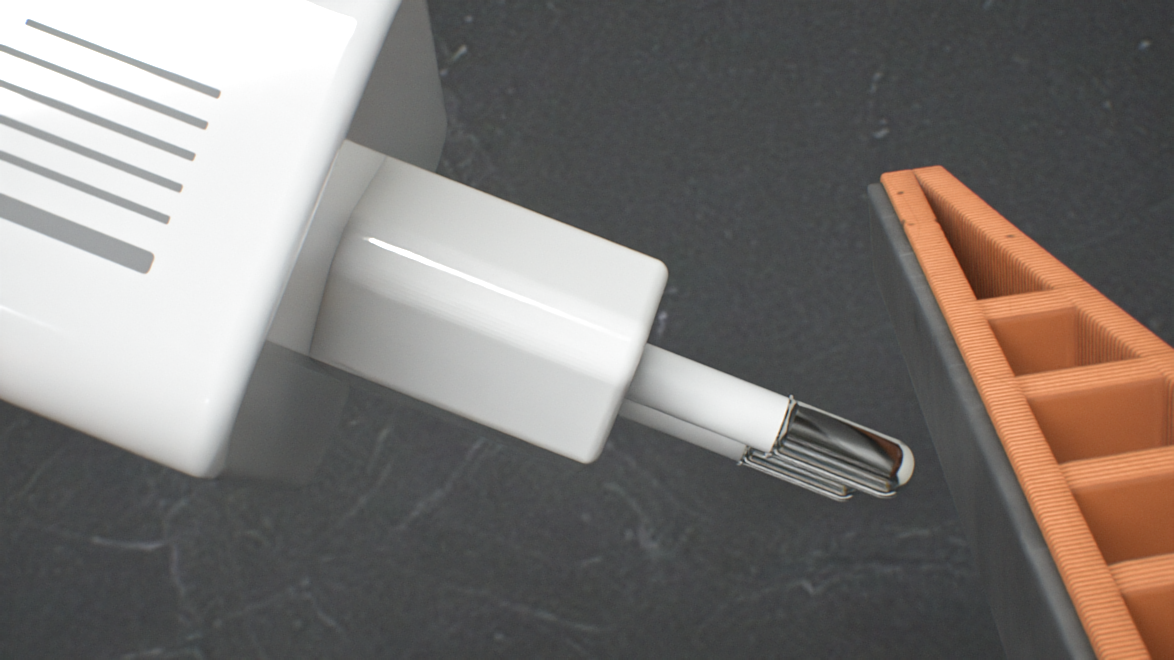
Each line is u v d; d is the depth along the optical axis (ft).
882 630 1.331
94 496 1.424
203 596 1.379
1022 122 1.527
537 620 1.353
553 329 0.437
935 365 0.418
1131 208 1.482
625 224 1.506
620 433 1.419
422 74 0.467
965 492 0.404
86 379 0.383
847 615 1.339
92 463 1.437
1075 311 0.415
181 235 0.383
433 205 0.451
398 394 0.473
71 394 0.386
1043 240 1.473
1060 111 1.530
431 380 0.452
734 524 1.378
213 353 0.381
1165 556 0.339
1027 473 0.365
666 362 0.464
